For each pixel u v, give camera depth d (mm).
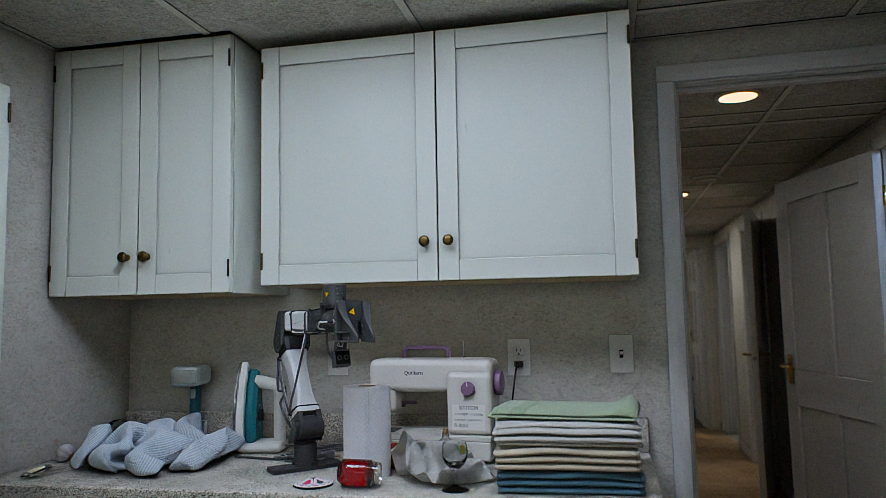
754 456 6266
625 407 1690
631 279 2091
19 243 2093
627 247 1882
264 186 2132
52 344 2201
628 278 2022
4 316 2033
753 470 5965
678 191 2175
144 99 2161
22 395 2085
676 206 2162
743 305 6402
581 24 1959
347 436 1845
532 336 2237
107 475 1949
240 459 2121
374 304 2362
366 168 2073
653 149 2202
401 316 2338
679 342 2127
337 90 2114
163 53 2159
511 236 1962
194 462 1952
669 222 2160
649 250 2180
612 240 1900
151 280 2105
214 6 1947
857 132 3477
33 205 2149
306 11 1985
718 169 4336
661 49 2222
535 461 1648
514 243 1958
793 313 3851
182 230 2105
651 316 2163
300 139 2128
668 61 2214
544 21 1983
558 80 1968
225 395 2454
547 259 1927
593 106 1941
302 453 1952
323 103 2120
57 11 1971
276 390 2249
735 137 3536
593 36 1957
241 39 2288
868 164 3209
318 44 2131
